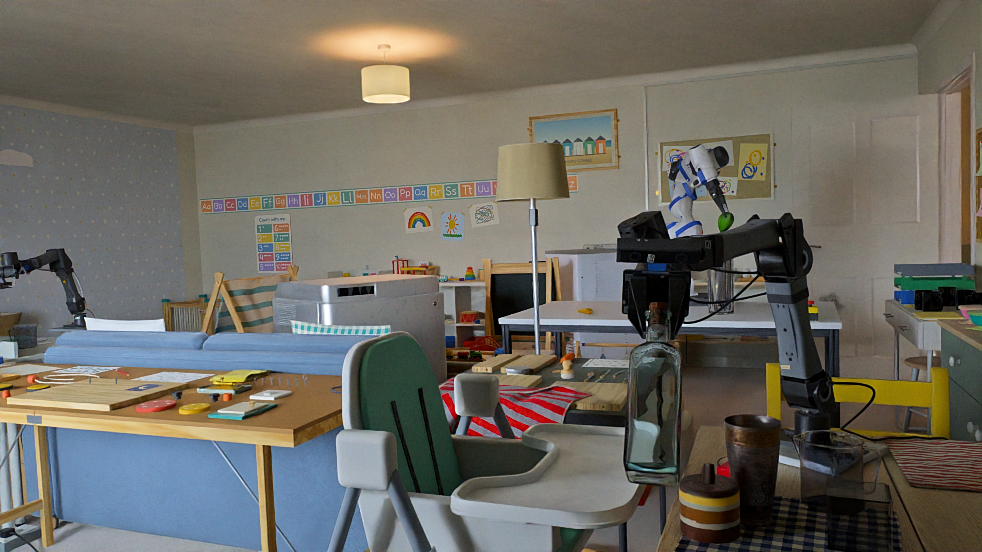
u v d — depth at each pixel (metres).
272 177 7.641
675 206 3.861
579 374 2.392
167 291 7.610
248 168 7.746
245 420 1.863
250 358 2.597
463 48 5.063
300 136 7.479
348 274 7.288
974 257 3.970
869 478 1.273
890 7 4.475
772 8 4.401
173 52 4.875
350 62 5.339
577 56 5.424
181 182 7.814
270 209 7.677
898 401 1.637
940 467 1.303
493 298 5.107
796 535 1.050
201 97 6.396
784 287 1.341
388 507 1.299
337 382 2.313
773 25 4.780
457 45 4.977
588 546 2.737
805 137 5.072
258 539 2.628
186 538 2.763
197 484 2.714
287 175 7.570
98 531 3.065
